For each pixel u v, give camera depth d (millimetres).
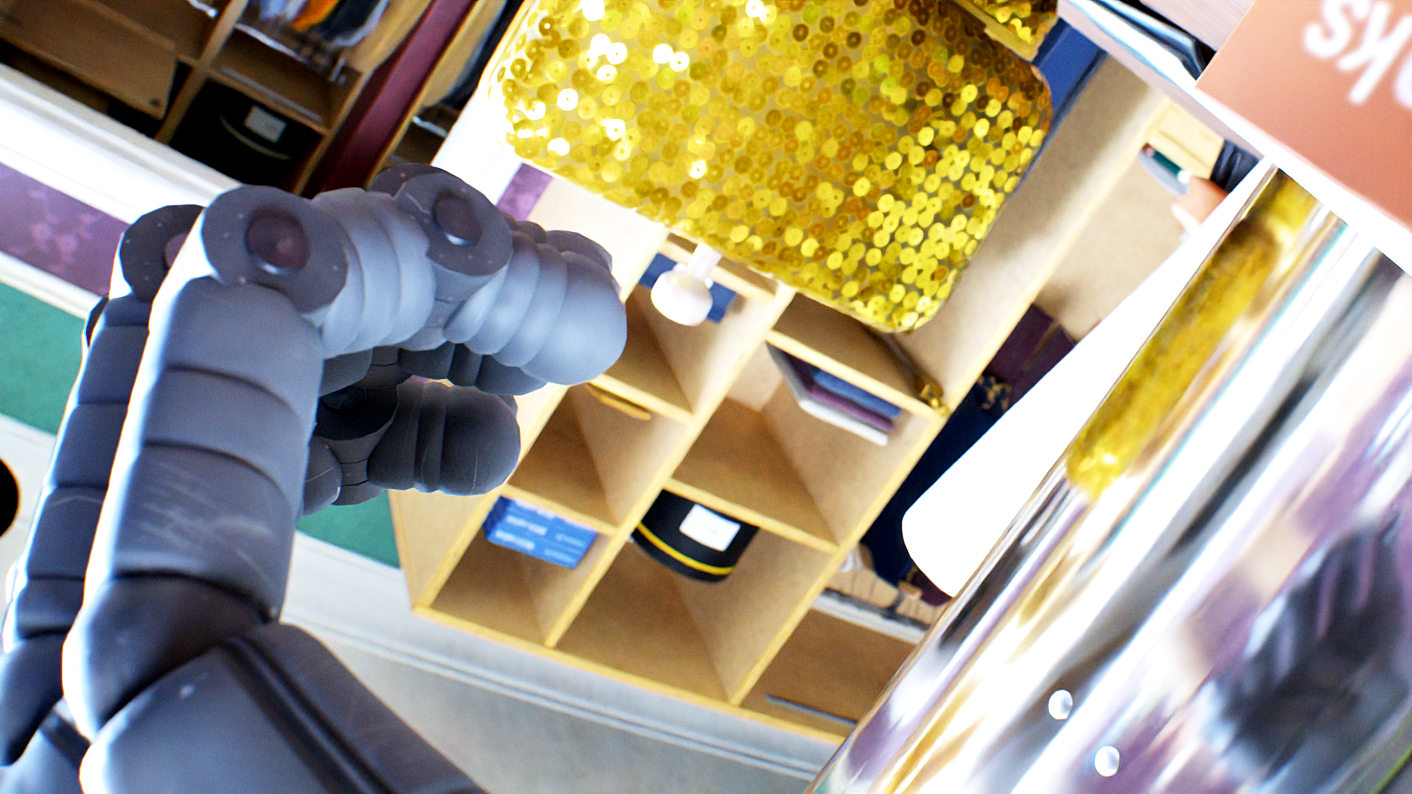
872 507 2986
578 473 2852
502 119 388
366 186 3584
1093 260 3705
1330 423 232
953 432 3358
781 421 3371
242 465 84
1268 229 267
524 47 385
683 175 422
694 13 403
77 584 87
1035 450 499
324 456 141
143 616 74
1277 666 224
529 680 3383
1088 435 286
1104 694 241
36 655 83
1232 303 263
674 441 2735
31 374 2659
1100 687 242
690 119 416
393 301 105
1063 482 282
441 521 2689
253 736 71
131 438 83
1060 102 2728
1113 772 234
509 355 116
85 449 94
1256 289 258
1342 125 122
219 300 91
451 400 150
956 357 2998
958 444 3326
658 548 2922
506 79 386
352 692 78
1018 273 2969
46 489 93
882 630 3912
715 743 3713
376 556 3183
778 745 3862
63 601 86
